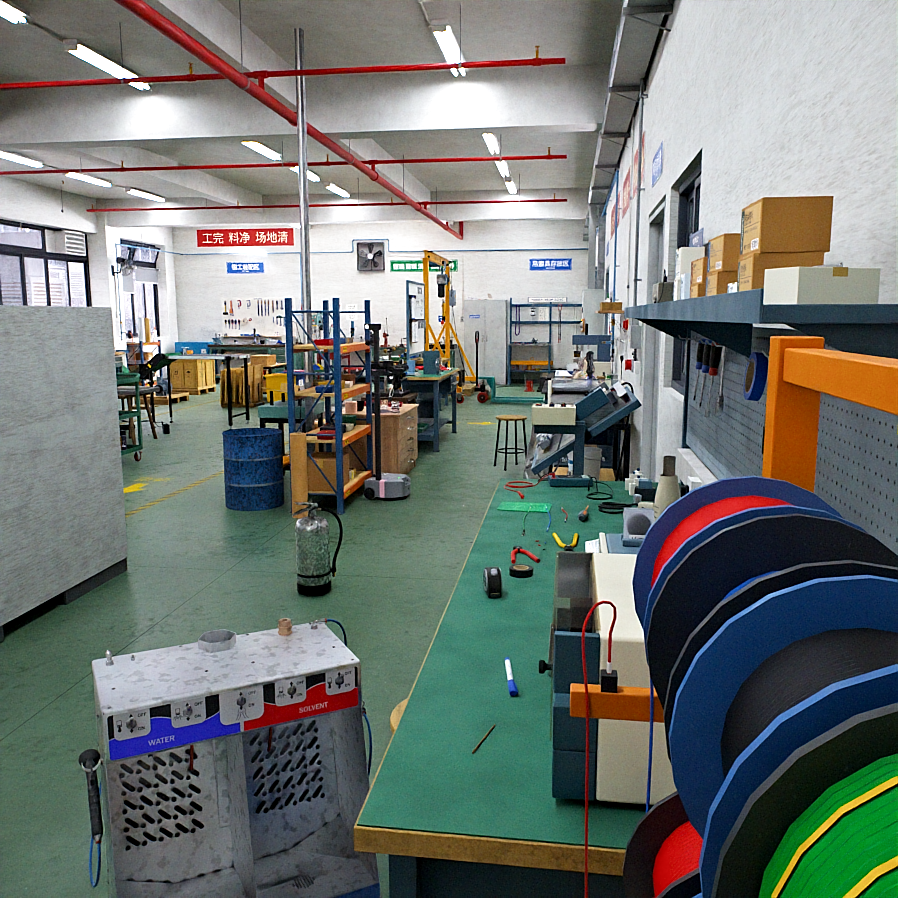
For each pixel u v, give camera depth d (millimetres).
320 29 6417
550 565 2237
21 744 2868
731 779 367
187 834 1594
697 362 2700
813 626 469
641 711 860
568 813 1123
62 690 3281
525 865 1070
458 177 13308
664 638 632
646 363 5323
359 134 7833
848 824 310
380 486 6621
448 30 6310
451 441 9749
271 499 6349
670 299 2973
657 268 5224
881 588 460
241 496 6279
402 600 4310
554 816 1117
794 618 470
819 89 1659
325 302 6927
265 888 1548
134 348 17131
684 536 724
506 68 7438
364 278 18187
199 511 6282
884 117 1310
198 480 7467
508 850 1070
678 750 491
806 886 307
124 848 1544
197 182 12594
